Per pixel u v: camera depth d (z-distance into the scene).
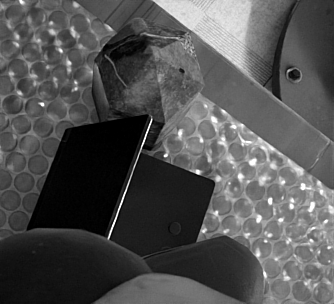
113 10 0.365
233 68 0.367
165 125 0.300
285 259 0.351
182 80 0.289
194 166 0.355
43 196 0.334
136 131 0.271
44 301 0.052
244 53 1.223
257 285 0.103
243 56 1.222
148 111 0.289
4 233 0.338
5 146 0.345
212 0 1.234
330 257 0.354
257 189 0.356
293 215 0.356
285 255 0.352
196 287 0.054
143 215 0.334
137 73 0.280
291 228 0.355
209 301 0.052
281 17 1.244
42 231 0.061
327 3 1.208
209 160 0.356
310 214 0.357
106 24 0.363
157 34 0.290
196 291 0.053
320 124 1.166
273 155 0.361
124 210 0.333
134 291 0.052
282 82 1.172
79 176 0.302
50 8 0.361
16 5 0.359
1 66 0.352
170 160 0.354
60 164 0.328
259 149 0.360
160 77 0.281
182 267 0.100
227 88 0.364
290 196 0.358
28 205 0.341
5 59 0.353
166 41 0.287
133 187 0.335
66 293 0.053
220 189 0.354
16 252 0.056
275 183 0.358
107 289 0.054
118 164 0.273
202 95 0.362
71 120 0.351
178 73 0.286
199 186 0.342
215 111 0.361
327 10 1.205
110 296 0.051
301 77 1.175
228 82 0.365
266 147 0.361
